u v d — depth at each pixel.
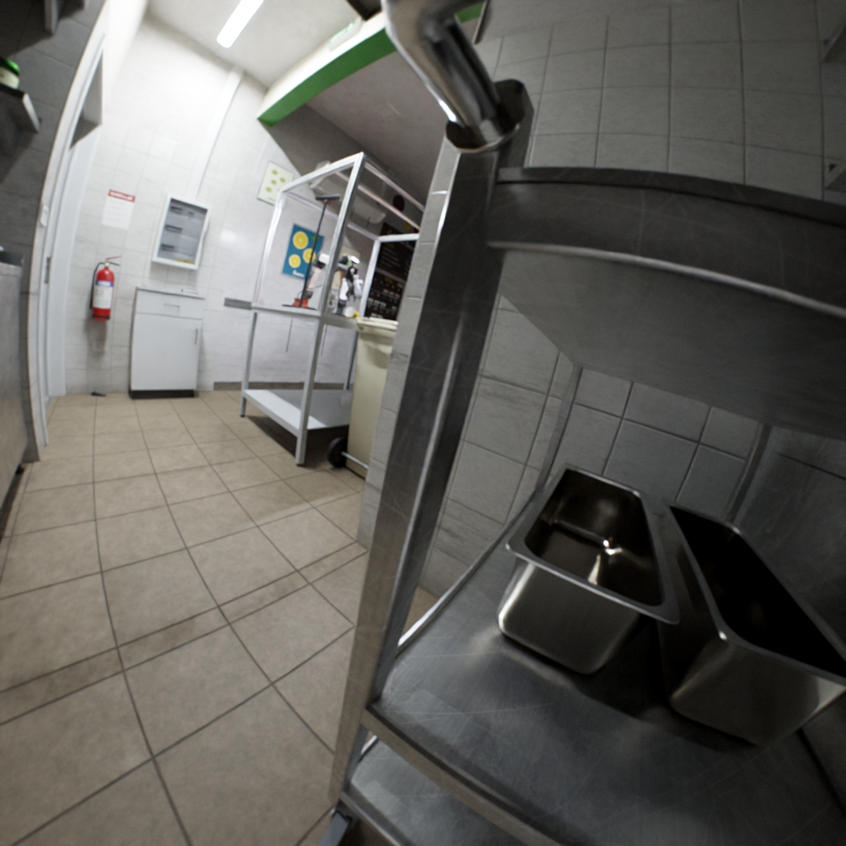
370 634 0.142
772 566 0.225
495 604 0.302
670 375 0.276
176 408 1.907
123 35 0.700
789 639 0.149
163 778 0.229
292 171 2.430
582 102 0.593
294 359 3.290
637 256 0.073
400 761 0.286
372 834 0.252
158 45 1.016
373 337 1.560
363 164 1.319
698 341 0.121
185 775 0.250
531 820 0.089
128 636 0.443
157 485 1.044
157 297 1.723
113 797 0.169
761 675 0.113
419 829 0.194
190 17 0.963
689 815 0.077
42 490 0.674
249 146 1.992
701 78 0.397
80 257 1.288
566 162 0.652
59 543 0.547
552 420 0.735
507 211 0.094
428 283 0.112
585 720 0.162
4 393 0.526
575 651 0.207
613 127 0.563
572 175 0.080
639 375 0.390
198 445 1.512
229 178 1.987
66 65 0.414
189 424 1.729
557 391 0.725
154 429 1.494
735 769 0.095
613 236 0.076
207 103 1.523
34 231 0.583
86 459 0.965
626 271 0.081
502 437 0.813
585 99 0.586
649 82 0.476
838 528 0.203
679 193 0.063
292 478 1.508
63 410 1.236
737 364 0.127
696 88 0.413
